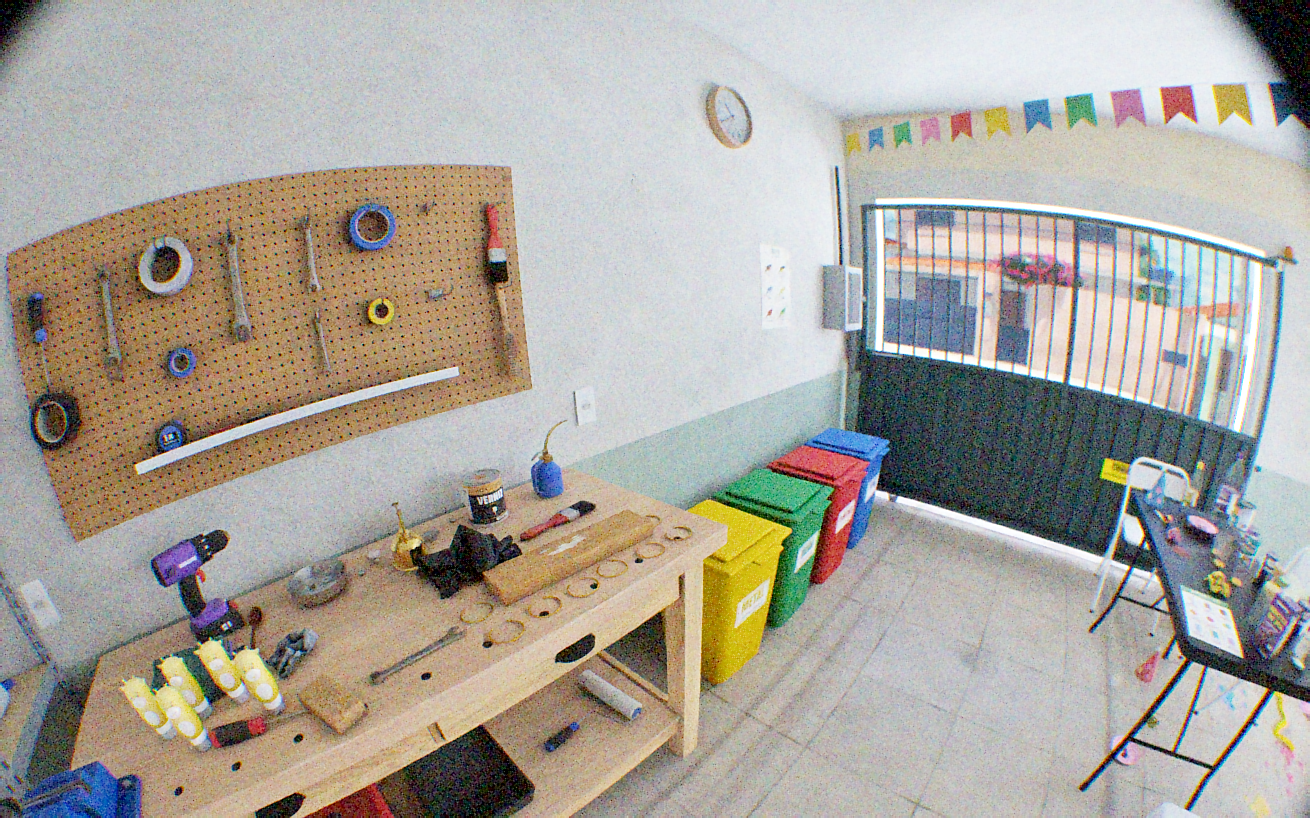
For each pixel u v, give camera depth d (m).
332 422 0.942
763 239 1.953
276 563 0.921
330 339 0.888
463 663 0.688
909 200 2.271
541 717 1.314
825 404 2.829
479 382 1.192
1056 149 1.411
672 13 1.222
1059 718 1.141
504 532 1.102
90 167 0.356
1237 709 0.665
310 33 0.574
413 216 0.931
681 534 1.041
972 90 1.430
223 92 0.509
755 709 1.552
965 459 2.496
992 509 2.429
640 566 0.933
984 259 1.988
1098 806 0.756
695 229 1.632
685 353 1.767
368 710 0.582
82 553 0.543
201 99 0.481
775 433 2.426
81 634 0.539
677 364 1.750
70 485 0.499
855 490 2.133
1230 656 0.432
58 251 0.363
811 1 1.049
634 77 1.229
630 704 1.287
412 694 0.620
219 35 0.426
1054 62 0.883
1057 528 2.098
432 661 0.691
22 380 0.376
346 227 0.830
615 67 1.168
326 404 0.843
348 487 1.025
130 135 0.397
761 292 2.031
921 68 1.377
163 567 0.586
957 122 1.342
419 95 0.831
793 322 2.306
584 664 1.532
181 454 0.636
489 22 0.849
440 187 0.950
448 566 0.896
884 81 1.615
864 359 2.808
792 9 1.128
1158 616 1.268
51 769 0.408
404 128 0.845
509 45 0.919
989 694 1.365
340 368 0.923
